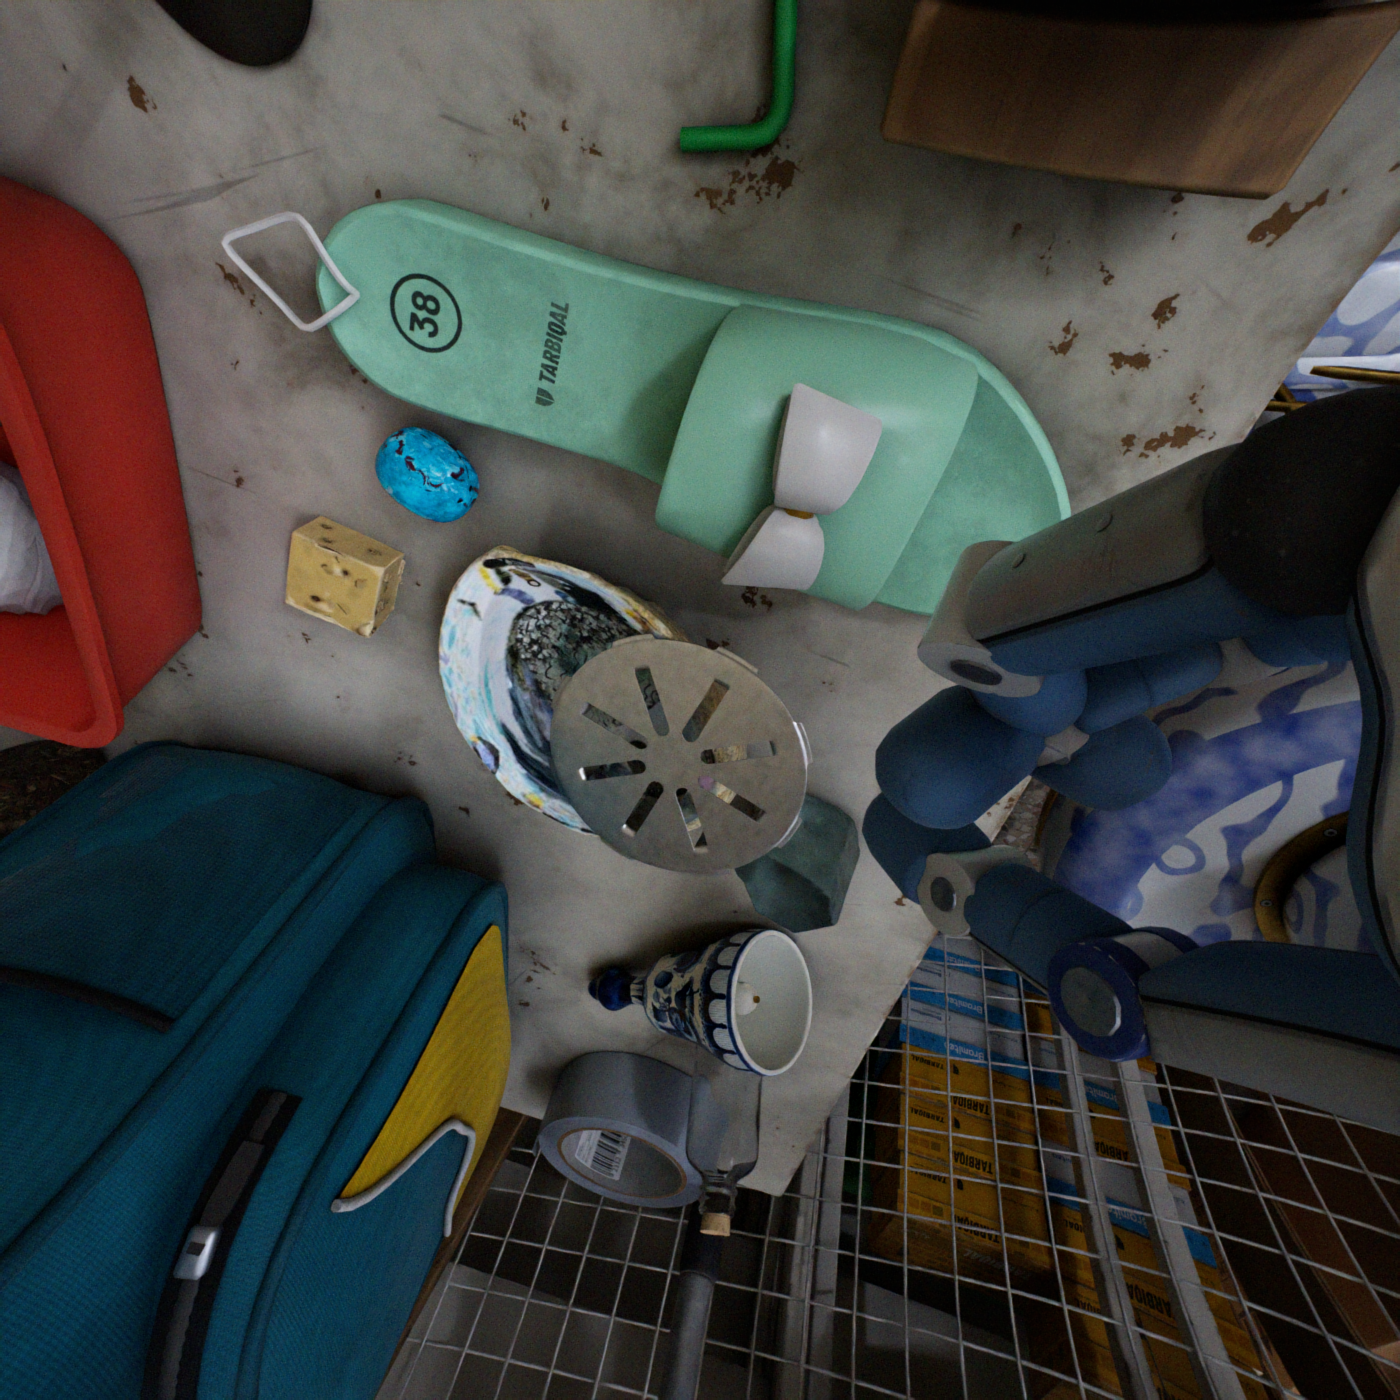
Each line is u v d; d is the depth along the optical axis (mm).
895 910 418
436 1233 463
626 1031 539
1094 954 129
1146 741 150
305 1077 322
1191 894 475
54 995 311
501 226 266
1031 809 1309
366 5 250
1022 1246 1112
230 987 323
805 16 227
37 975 305
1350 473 68
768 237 258
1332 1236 1408
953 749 135
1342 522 68
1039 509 270
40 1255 264
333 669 408
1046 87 197
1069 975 133
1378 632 66
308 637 399
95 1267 274
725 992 402
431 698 405
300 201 284
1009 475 268
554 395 283
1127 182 205
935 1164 1177
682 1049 536
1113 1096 1302
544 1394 881
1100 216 237
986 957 1474
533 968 522
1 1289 255
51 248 278
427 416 318
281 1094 314
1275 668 136
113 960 316
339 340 286
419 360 288
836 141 240
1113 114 198
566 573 302
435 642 383
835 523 250
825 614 329
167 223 299
